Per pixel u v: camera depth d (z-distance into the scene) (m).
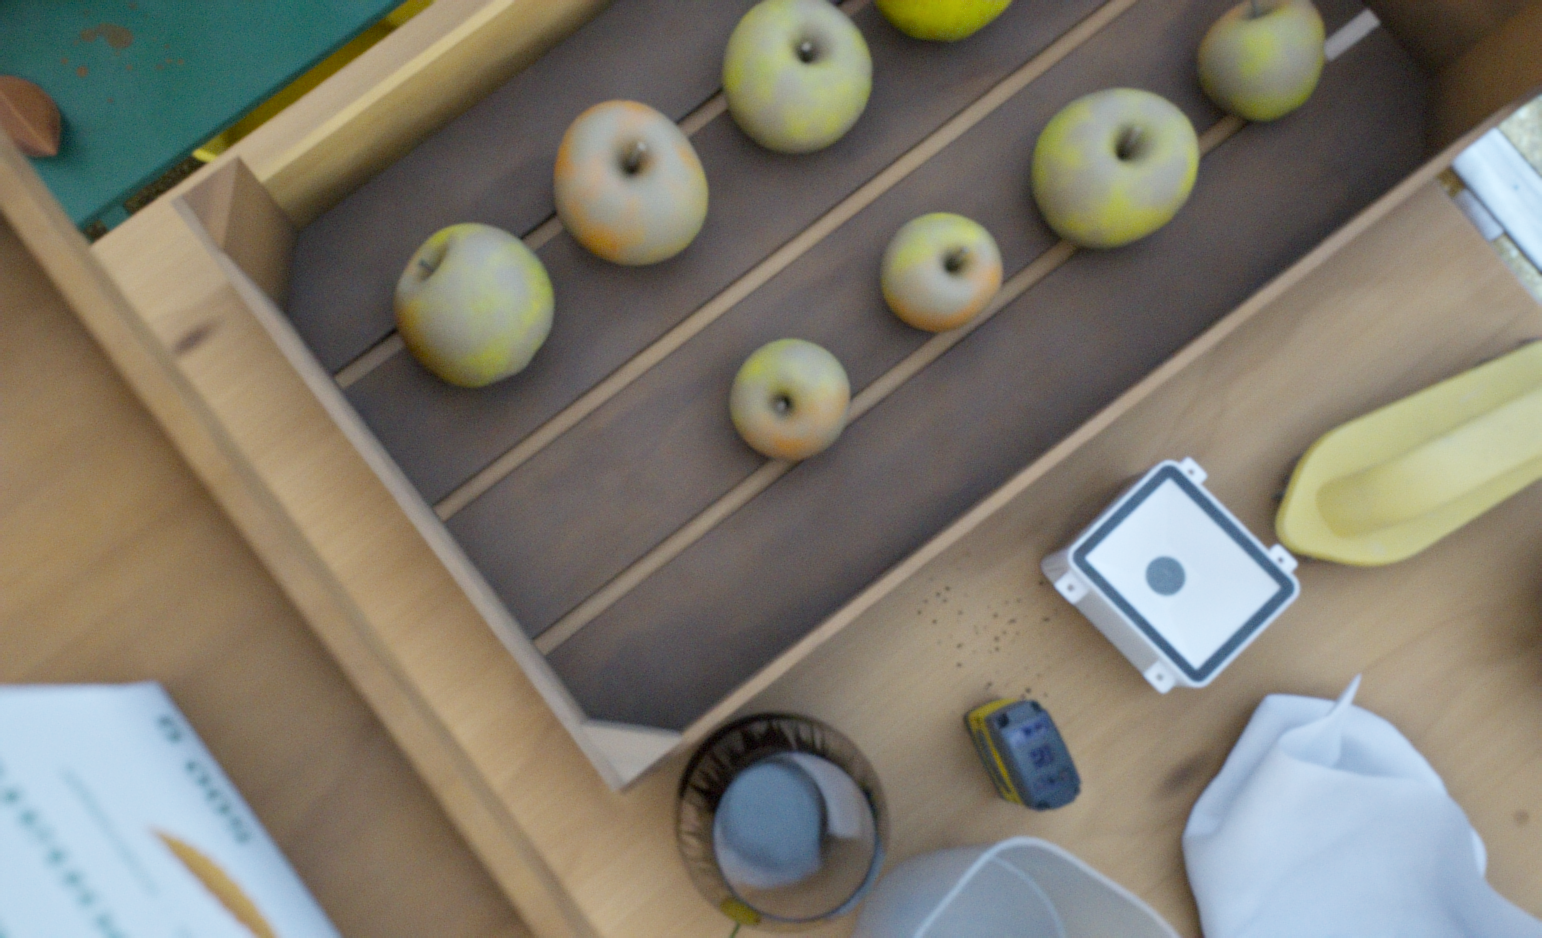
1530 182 1.569
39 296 0.371
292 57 0.896
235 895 0.309
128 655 0.360
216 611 0.362
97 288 0.354
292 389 0.671
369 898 0.354
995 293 0.634
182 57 0.896
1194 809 0.648
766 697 0.655
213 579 0.362
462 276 0.604
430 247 0.632
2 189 0.356
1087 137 0.622
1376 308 0.679
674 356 0.669
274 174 0.610
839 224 0.682
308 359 0.587
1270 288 0.607
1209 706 0.656
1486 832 0.651
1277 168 0.681
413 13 1.481
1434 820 0.634
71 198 0.885
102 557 0.363
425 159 0.679
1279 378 0.674
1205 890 0.621
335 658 0.344
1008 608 0.661
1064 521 0.666
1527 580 0.664
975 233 0.629
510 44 0.652
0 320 0.370
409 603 0.659
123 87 0.893
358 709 0.359
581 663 0.652
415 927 0.353
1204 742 0.655
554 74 0.685
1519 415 0.588
